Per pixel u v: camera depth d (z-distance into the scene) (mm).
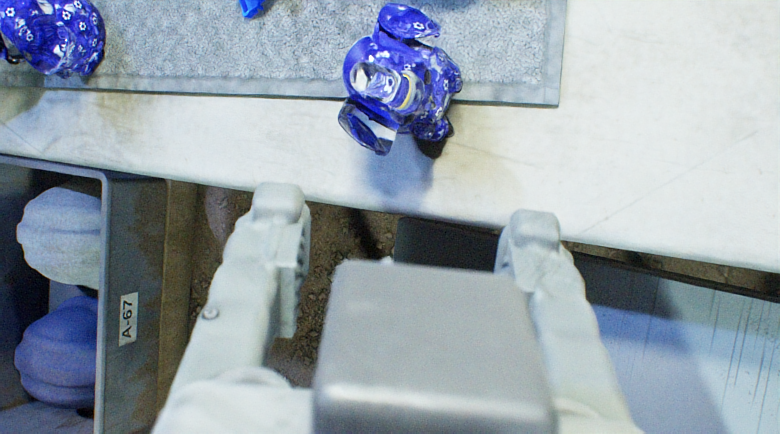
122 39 549
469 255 576
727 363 506
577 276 197
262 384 135
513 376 89
